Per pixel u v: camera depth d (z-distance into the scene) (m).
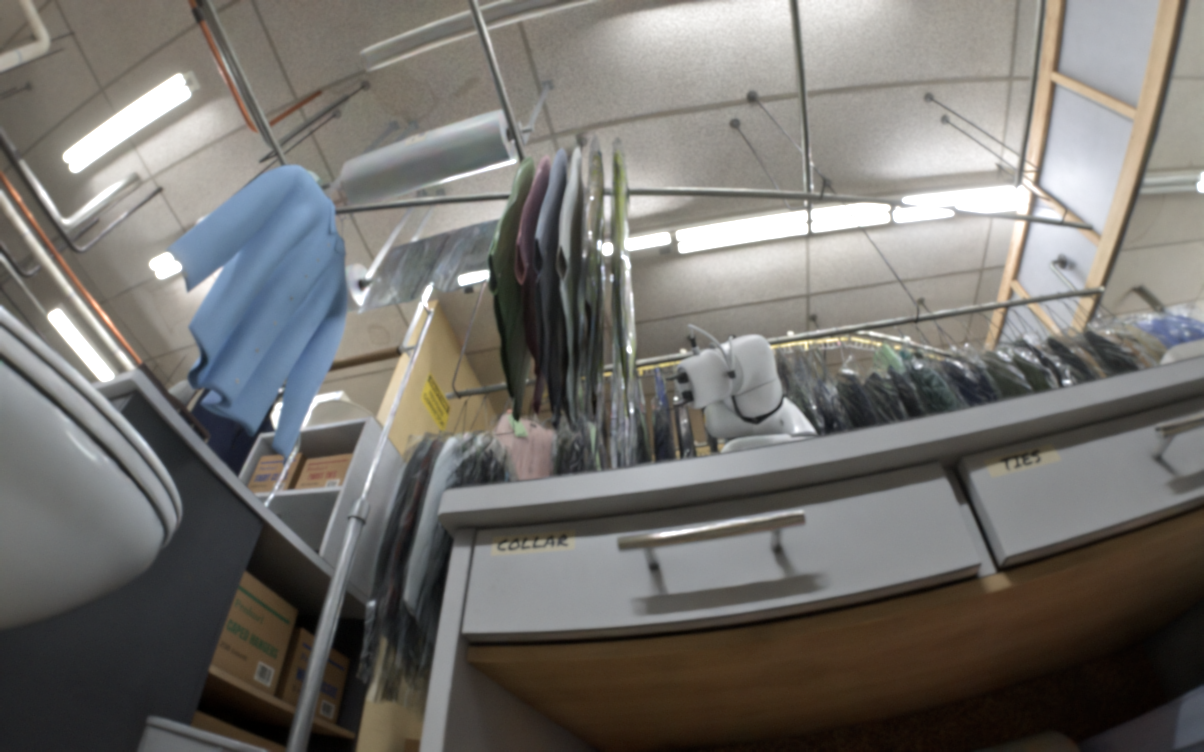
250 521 1.174
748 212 2.785
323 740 1.324
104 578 0.441
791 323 3.285
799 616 0.415
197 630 0.925
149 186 2.543
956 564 0.344
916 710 0.642
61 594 0.392
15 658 0.528
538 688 0.452
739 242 2.912
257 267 1.112
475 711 0.396
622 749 0.702
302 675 1.276
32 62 1.901
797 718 0.584
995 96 2.209
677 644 0.380
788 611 0.368
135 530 0.461
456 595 0.429
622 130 2.499
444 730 0.344
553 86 2.340
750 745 0.694
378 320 3.289
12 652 0.526
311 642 1.355
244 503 1.167
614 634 0.391
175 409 1.021
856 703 0.553
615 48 2.219
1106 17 1.424
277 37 2.077
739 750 0.693
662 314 3.257
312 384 1.395
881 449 0.407
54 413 0.375
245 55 2.114
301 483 1.698
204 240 0.920
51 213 1.823
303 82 2.250
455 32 2.075
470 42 2.186
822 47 2.160
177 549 0.932
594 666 0.399
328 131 2.441
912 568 0.353
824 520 0.404
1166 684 0.522
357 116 2.400
